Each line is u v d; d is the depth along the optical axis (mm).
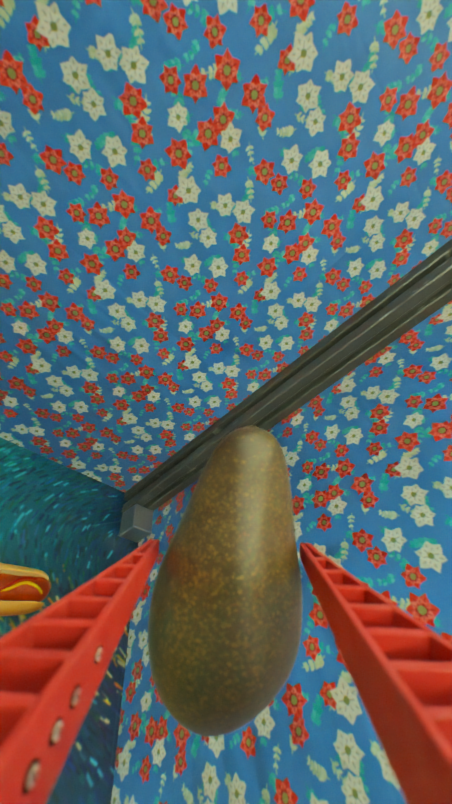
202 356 385
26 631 68
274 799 213
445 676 58
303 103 251
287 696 241
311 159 274
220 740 256
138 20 214
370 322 346
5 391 381
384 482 279
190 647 98
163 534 458
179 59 227
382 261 338
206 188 278
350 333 359
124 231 291
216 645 96
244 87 241
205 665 96
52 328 340
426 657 68
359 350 369
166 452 483
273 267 328
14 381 374
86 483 484
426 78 250
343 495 299
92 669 66
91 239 292
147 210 283
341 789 194
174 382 404
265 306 354
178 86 236
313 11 221
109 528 467
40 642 70
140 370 386
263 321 365
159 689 105
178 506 470
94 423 430
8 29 209
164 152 259
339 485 308
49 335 344
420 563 229
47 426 423
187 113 246
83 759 295
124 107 239
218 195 282
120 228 289
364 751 196
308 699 231
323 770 205
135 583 96
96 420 427
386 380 337
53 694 51
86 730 309
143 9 211
